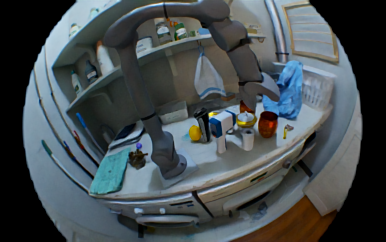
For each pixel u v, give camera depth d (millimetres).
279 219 511
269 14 463
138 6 311
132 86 210
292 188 689
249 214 703
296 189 651
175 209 408
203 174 343
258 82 228
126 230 542
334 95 273
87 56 472
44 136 186
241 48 182
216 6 120
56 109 311
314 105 374
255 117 389
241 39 167
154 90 781
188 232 703
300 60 515
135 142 625
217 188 335
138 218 428
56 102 296
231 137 456
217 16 136
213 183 323
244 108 476
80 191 362
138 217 431
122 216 620
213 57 714
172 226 608
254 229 550
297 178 739
